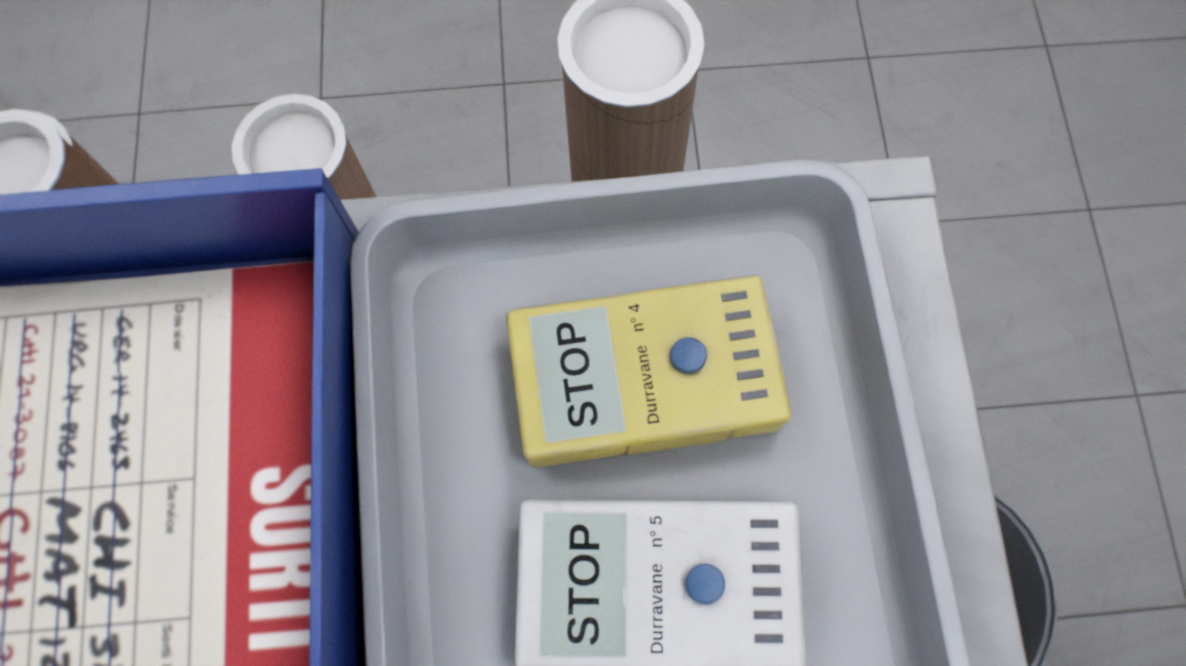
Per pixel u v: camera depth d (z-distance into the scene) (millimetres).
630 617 347
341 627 338
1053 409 1436
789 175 397
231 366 395
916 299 411
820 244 414
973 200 1543
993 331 1475
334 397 354
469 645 367
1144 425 1428
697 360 372
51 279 416
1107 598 1351
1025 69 1617
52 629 364
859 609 369
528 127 1595
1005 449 1419
